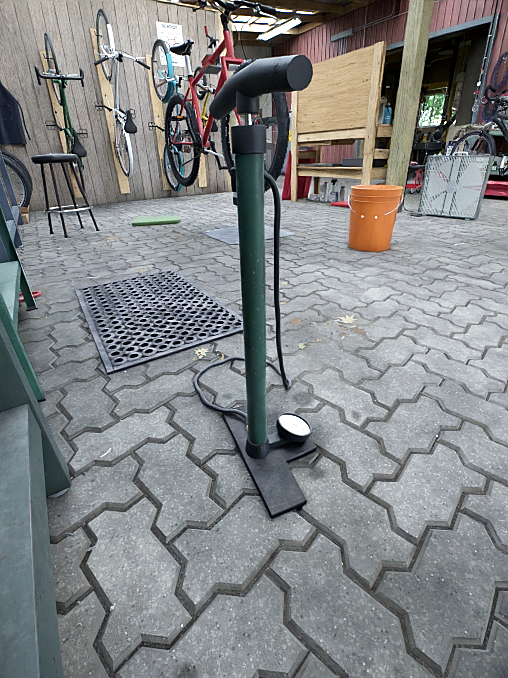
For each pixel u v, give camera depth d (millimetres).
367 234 1957
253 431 615
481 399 790
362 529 523
